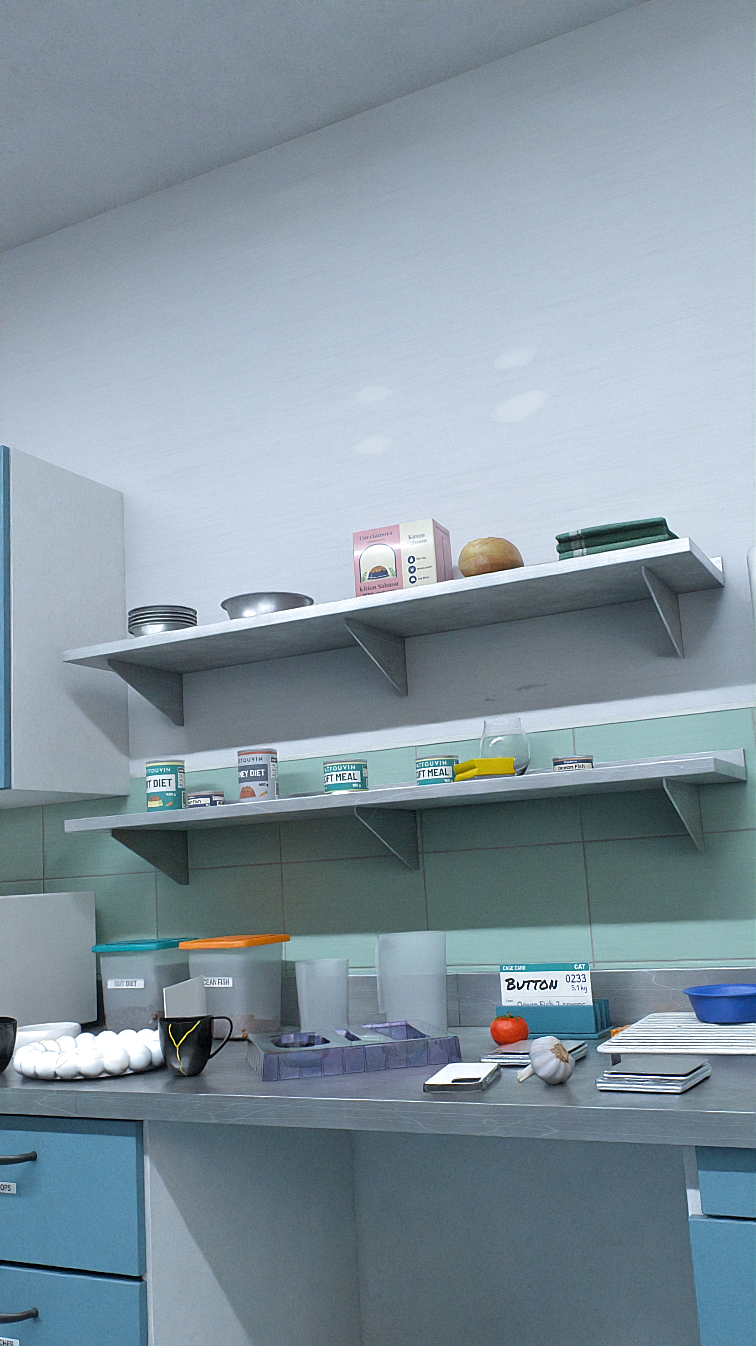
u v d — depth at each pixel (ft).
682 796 5.752
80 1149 5.197
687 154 6.618
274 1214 5.908
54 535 7.495
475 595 6.051
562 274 6.877
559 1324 6.034
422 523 6.447
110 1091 5.084
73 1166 5.203
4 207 8.499
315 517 7.448
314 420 7.548
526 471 6.821
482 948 6.568
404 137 7.511
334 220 7.679
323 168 7.774
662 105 6.726
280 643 6.962
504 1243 6.218
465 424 7.043
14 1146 5.369
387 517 7.207
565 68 7.044
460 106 7.348
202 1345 5.264
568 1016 5.785
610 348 6.680
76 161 8.017
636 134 6.777
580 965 5.844
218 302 8.037
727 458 6.292
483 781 5.758
